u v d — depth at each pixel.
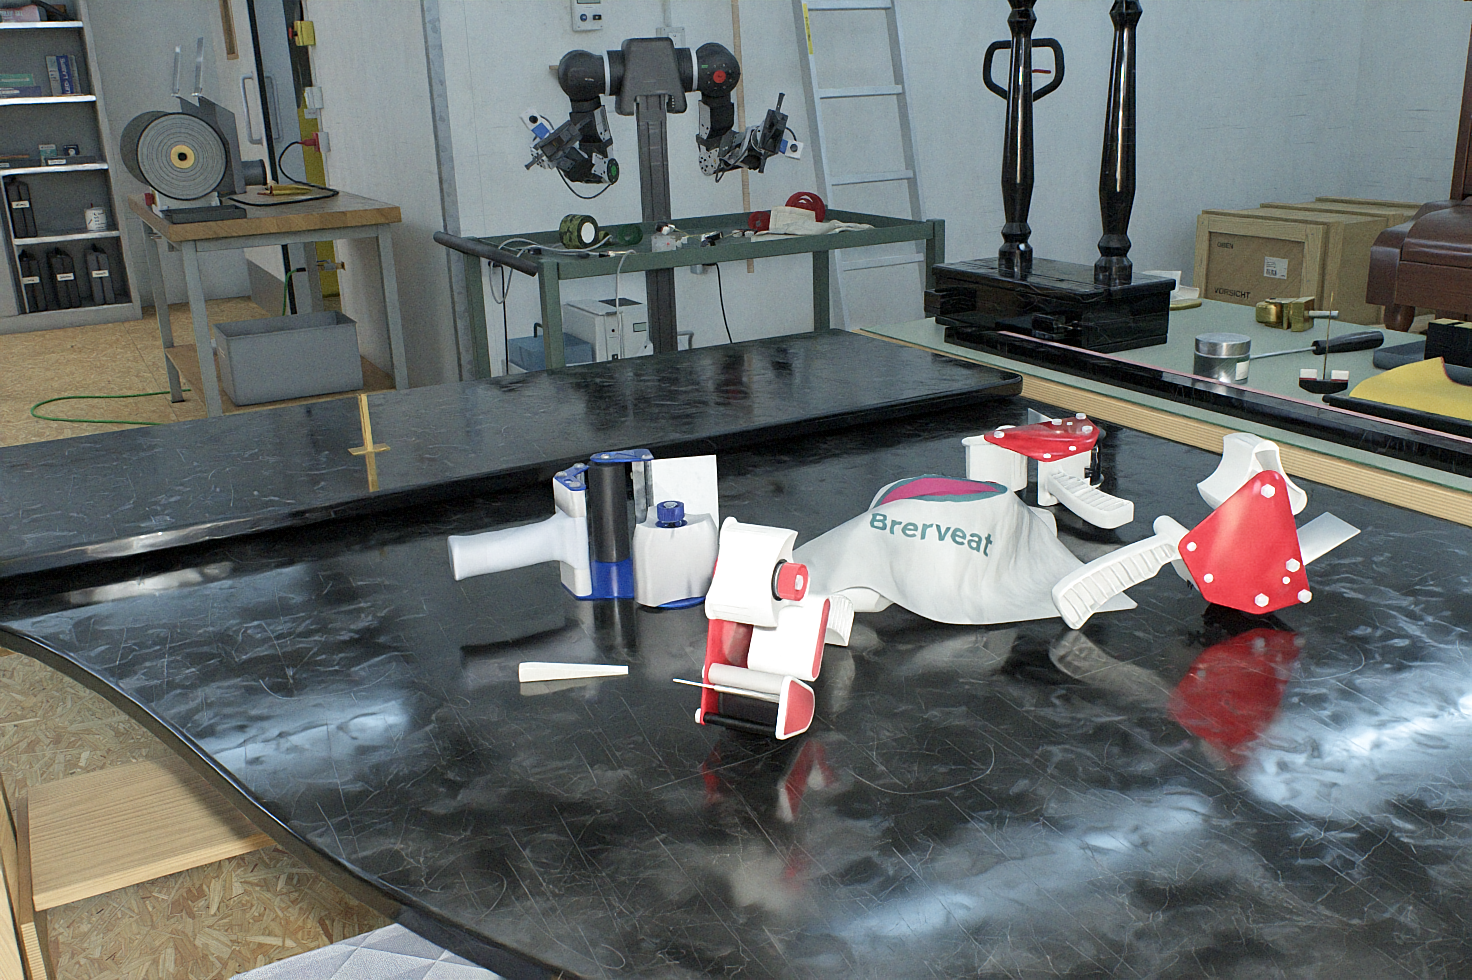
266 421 1.564
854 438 1.489
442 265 4.211
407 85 4.200
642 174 3.054
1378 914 0.641
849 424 1.504
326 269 5.485
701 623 1.009
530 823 0.748
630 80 2.949
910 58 4.710
